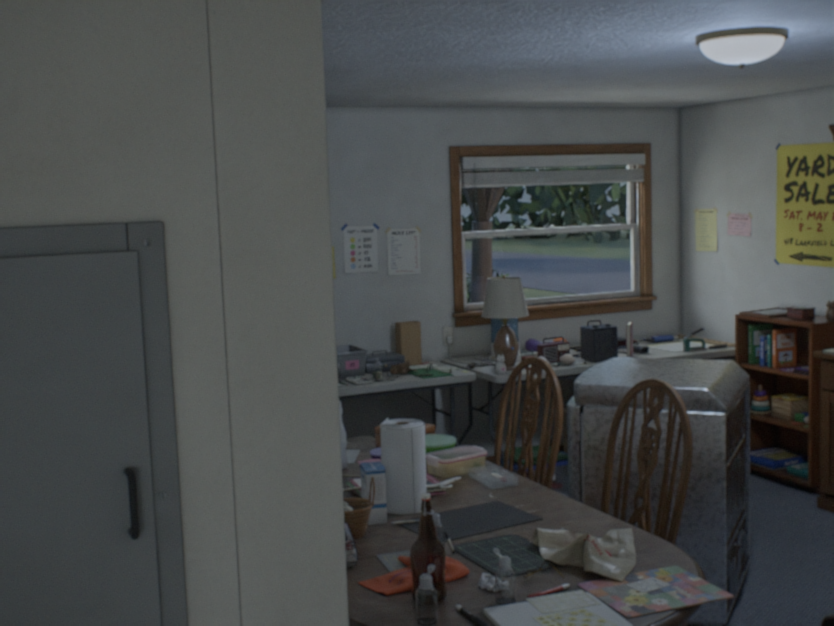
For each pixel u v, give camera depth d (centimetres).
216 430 108.0
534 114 679.4
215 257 106.5
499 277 623.5
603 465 433.2
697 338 660.1
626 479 366.5
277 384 110.3
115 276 101.6
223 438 108.4
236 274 107.5
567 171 688.8
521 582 275.5
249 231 107.7
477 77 494.3
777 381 657.2
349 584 278.5
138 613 105.2
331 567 114.5
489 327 679.2
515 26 346.4
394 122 640.4
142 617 105.4
